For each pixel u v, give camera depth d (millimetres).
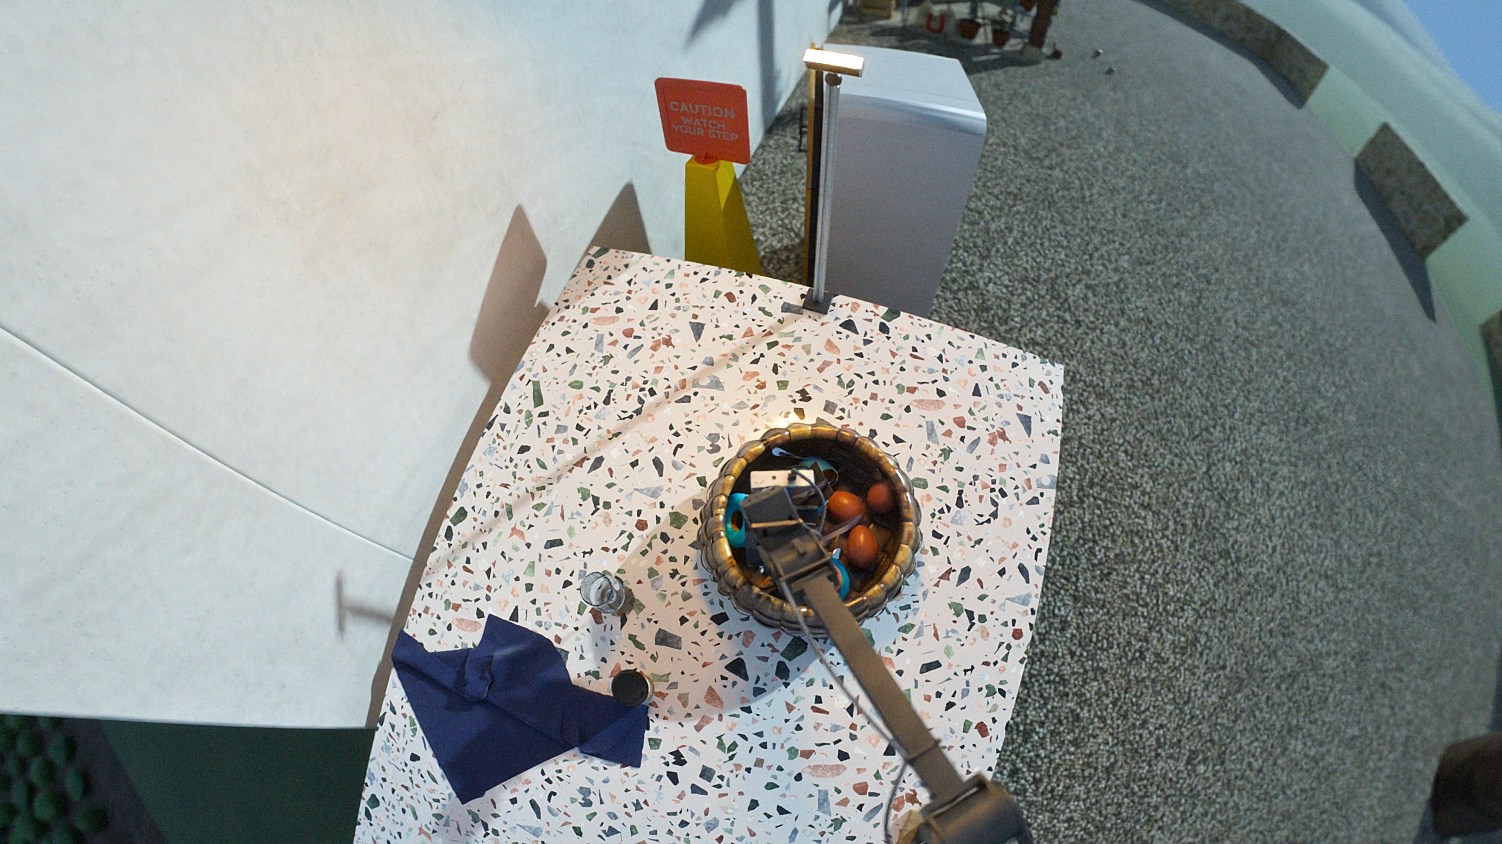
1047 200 2680
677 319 1228
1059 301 2358
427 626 951
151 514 368
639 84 1420
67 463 226
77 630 229
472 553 1017
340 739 1567
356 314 752
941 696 892
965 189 1540
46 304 170
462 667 915
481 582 993
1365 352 2310
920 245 1825
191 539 447
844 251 1907
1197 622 1700
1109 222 2632
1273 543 1798
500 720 877
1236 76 4700
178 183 301
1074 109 3236
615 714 884
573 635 953
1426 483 1808
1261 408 2106
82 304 217
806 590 625
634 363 1184
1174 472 1982
